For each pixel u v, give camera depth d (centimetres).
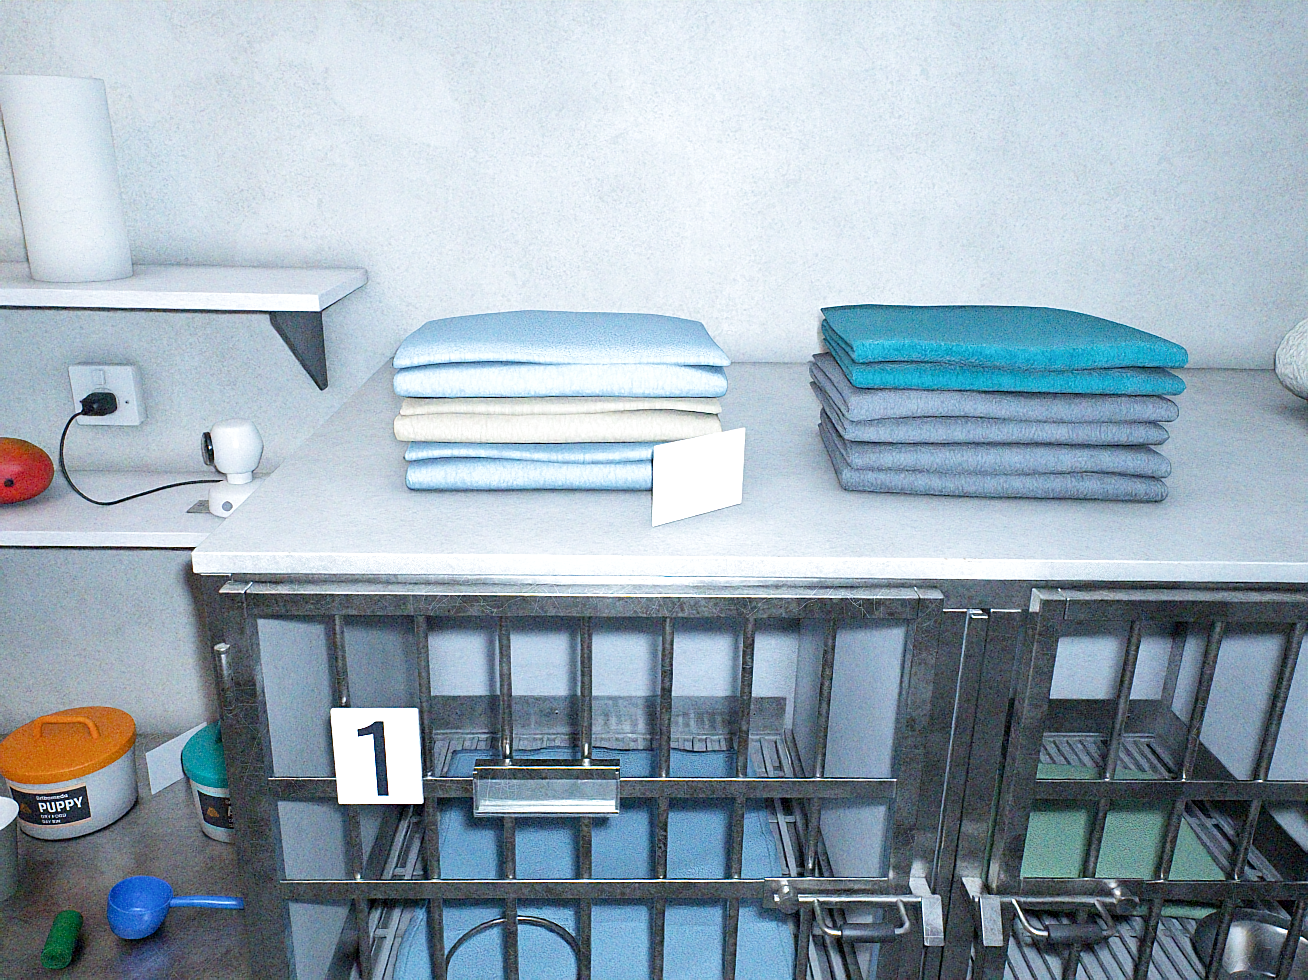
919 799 84.9
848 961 120.1
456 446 92.0
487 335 94.8
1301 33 135.7
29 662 160.9
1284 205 142.9
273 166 137.7
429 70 134.3
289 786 83.0
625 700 163.9
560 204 140.2
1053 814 142.1
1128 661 81.8
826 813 137.8
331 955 111.2
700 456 86.4
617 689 163.4
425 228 140.8
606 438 91.6
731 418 118.2
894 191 140.8
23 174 120.3
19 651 160.2
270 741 83.4
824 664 81.2
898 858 86.7
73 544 129.0
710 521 86.8
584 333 97.2
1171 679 163.3
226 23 131.9
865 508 90.6
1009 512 90.4
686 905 128.3
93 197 122.8
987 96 137.1
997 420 92.5
